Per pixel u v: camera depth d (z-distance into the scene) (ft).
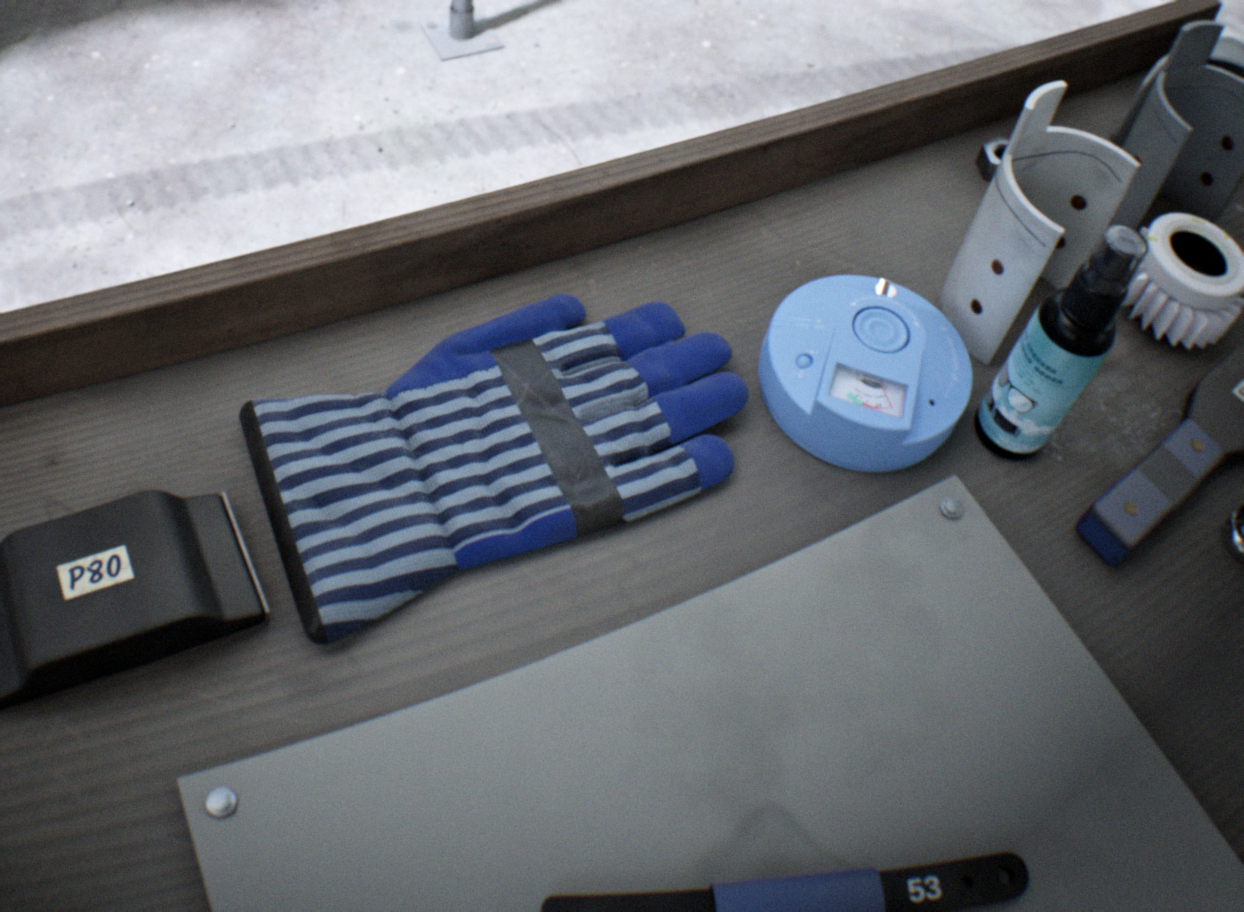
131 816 1.141
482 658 1.343
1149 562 1.414
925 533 1.457
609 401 1.634
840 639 1.330
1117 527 1.387
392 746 1.216
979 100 2.182
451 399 1.624
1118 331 1.790
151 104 6.232
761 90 6.481
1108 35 2.282
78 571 1.296
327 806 1.150
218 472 1.562
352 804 1.153
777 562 1.429
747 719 1.244
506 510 1.485
